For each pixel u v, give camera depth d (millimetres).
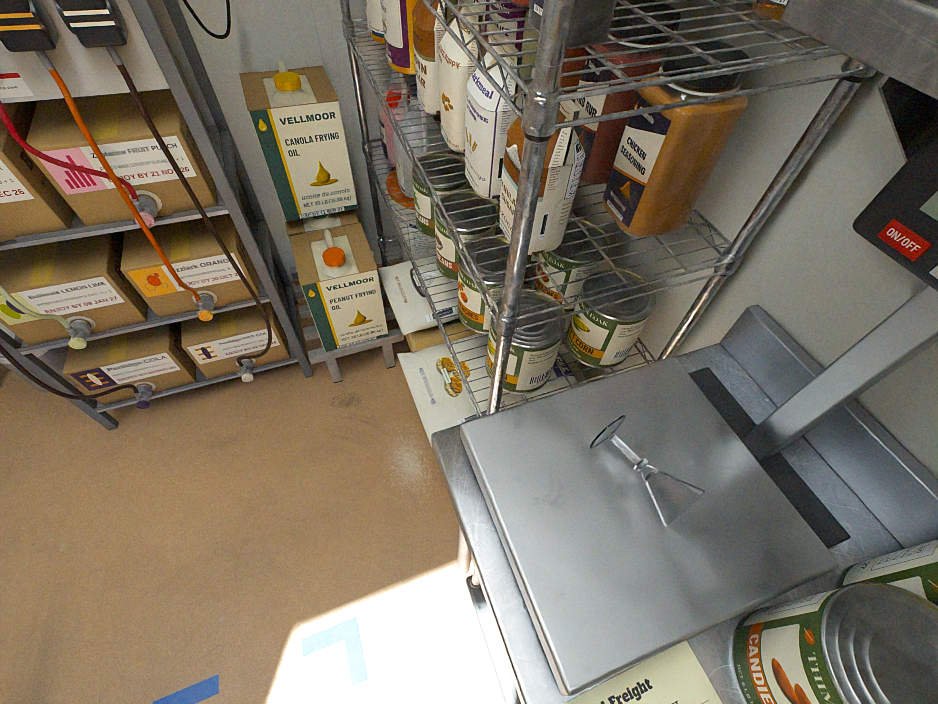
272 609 1377
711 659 580
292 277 2020
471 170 854
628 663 503
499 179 825
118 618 1355
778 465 690
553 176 653
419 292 1479
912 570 530
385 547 1489
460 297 1097
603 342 1008
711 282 848
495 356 783
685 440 664
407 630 1357
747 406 802
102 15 820
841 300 689
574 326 1055
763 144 739
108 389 1562
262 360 1711
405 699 1263
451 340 1544
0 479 1583
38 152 930
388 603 1396
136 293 1391
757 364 816
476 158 811
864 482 696
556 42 399
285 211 1480
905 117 398
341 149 1400
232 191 1182
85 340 1300
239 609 1375
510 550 568
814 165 676
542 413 681
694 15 798
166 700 1248
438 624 1368
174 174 1113
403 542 1500
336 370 1791
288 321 1589
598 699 551
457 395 1253
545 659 572
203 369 1641
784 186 682
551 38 397
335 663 1305
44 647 1311
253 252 1334
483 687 1284
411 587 1424
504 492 608
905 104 384
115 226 1147
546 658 573
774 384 795
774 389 797
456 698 1268
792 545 583
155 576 1421
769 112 718
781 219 743
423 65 965
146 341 1532
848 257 665
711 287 853
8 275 1224
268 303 1651
